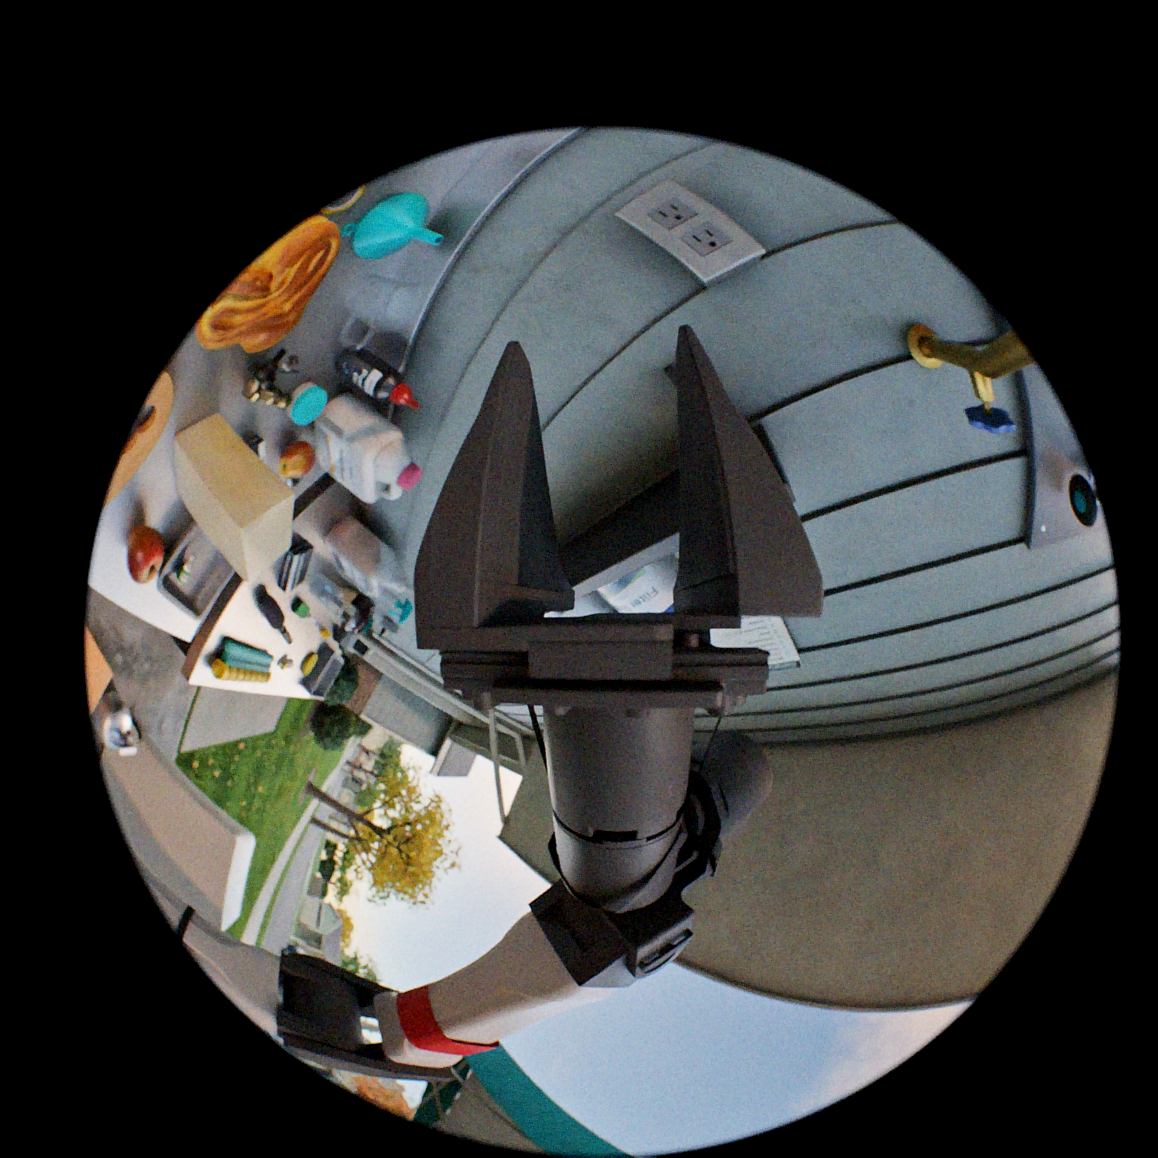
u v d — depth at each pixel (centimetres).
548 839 154.7
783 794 86.3
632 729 8.1
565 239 9.4
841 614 40.7
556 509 45.4
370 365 18.6
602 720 8.1
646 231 6.8
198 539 10.6
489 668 6.6
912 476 18.4
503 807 194.0
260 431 12.7
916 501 19.9
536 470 7.9
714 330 16.7
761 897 66.1
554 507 45.1
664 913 9.8
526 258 11.9
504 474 6.0
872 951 25.4
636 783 8.3
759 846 80.0
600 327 19.7
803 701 68.2
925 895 25.2
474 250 9.7
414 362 24.4
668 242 7.5
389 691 461.8
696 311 15.3
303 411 16.5
